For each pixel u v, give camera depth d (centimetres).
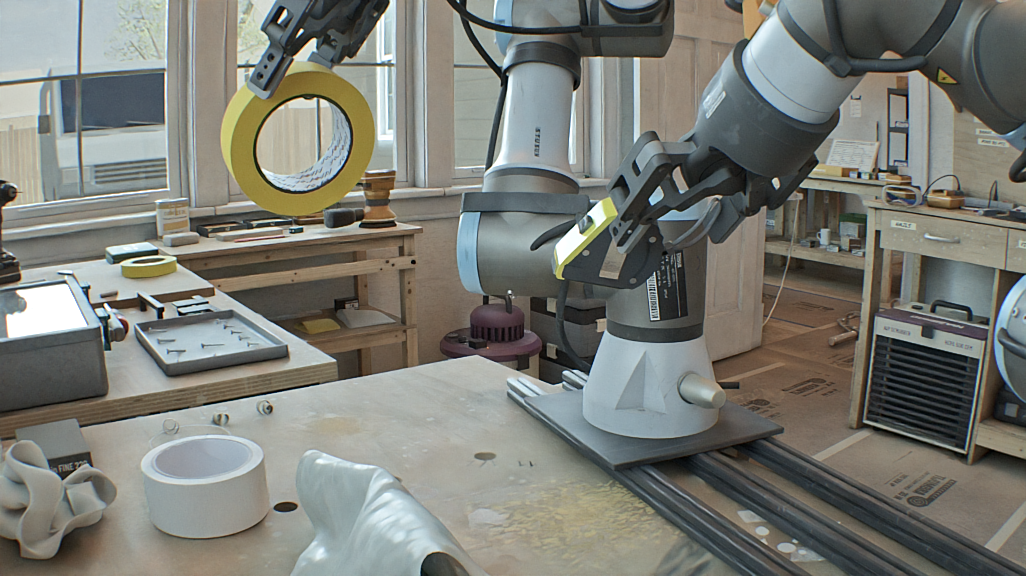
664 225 66.3
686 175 47.9
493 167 73.0
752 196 50.7
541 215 70.1
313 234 239.3
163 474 55.6
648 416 68.2
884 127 784.9
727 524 53.7
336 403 86.0
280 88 57.5
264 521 58.9
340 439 75.9
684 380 68.0
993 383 254.0
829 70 37.9
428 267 307.8
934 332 266.3
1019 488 231.4
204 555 53.1
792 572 46.9
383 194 250.6
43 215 228.3
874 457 270.6
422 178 300.6
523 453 72.8
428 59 289.4
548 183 71.1
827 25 35.4
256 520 58.2
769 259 705.1
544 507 62.0
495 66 78.0
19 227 221.6
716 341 391.8
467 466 70.0
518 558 54.3
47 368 81.5
